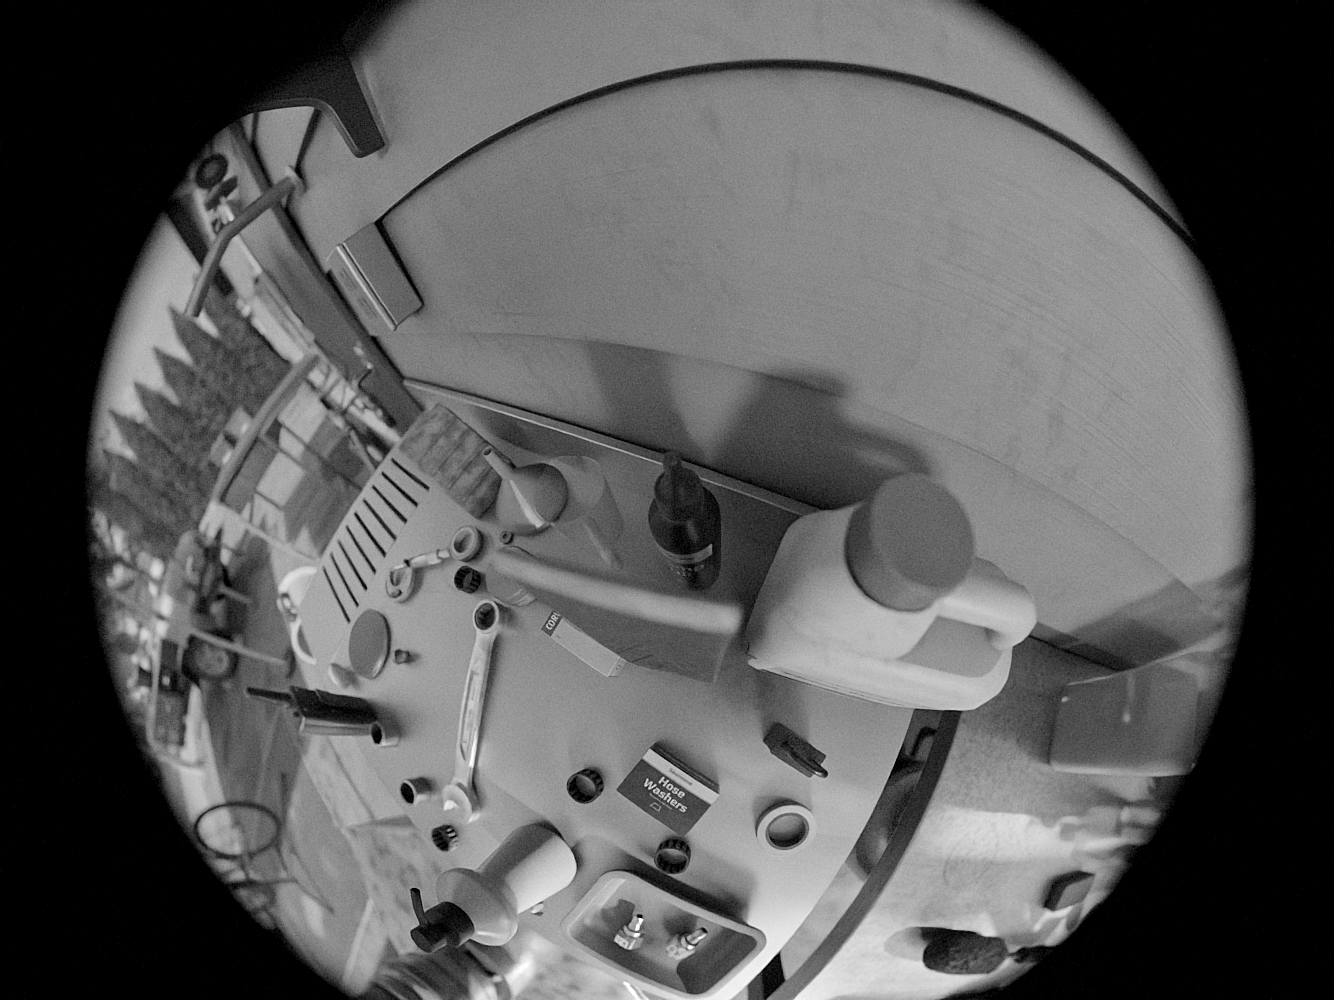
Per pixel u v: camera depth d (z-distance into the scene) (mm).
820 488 239
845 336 131
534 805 221
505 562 85
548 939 133
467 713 263
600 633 135
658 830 203
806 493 253
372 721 257
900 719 218
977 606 89
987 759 169
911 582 75
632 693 271
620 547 345
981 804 146
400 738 256
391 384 518
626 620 90
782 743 197
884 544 82
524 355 282
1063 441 90
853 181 75
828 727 229
